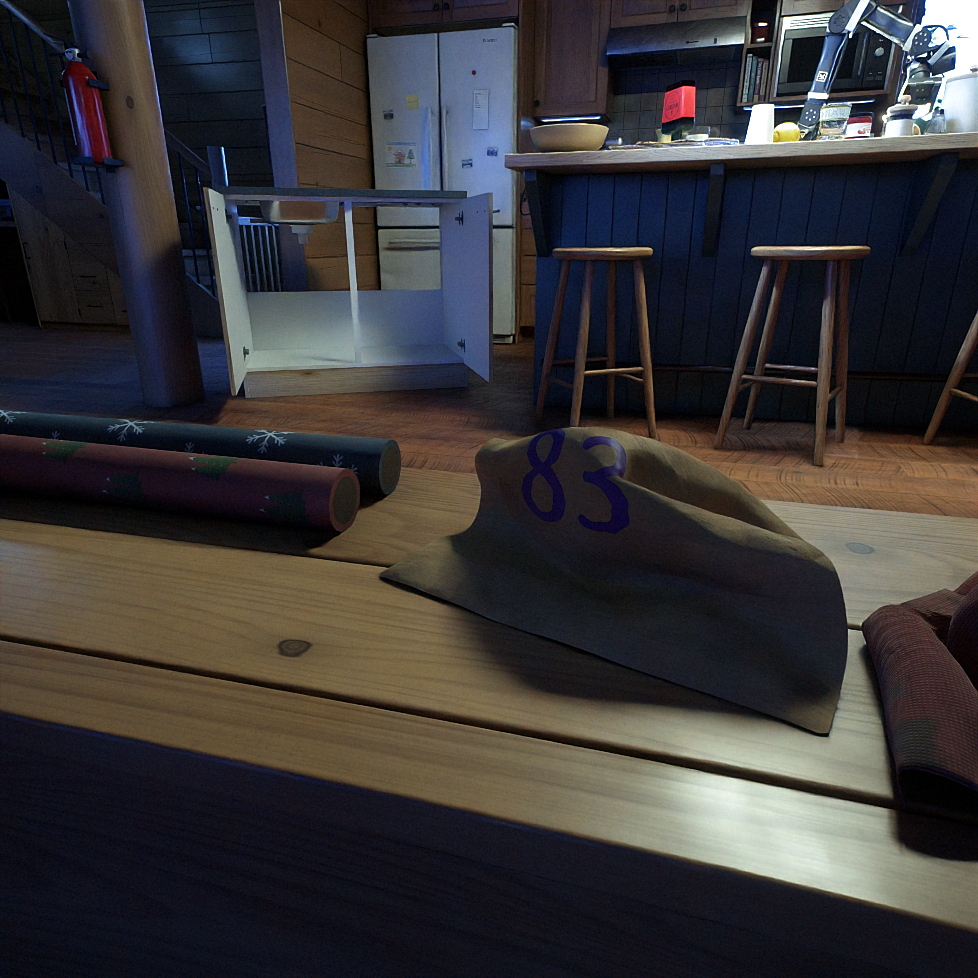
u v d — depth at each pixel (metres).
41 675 0.354
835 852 0.252
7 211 5.680
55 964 0.395
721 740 0.306
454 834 0.274
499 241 4.334
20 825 0.361
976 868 0.247
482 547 0.473
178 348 2.860
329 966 0.330
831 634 0.347
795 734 0.310
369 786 0.281
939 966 0.232
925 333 2.444
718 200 2.319
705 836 0.258
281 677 0.351
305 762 0.294
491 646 0.376
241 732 0.312
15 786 0.352
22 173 4.910
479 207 2.707
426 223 4.424
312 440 0.596
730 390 2.246
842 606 0.341
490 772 0.288
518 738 0.307
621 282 2.663
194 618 0.405
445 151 4.193
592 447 0.394
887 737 0.309
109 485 0.553
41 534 0.521
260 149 5.359
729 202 2.476
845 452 2.269
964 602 0.336
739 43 3.929
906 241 2.323
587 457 0.391
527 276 4.500
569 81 4.324
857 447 2.321
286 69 3.472
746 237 2.498
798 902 0.239
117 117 2.551
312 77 3.715
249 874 0.324
